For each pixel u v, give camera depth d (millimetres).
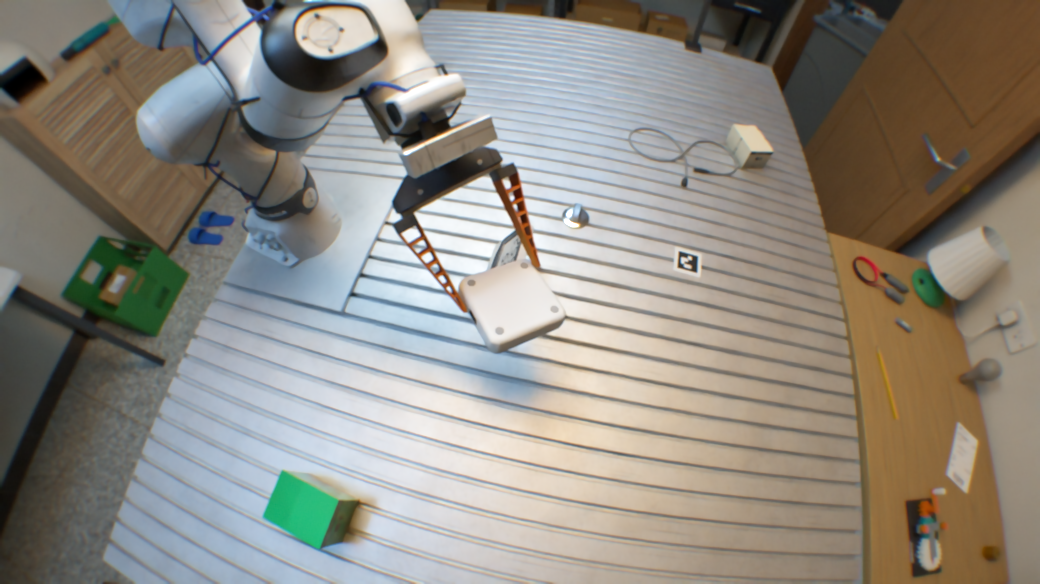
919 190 791
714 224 778
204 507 484
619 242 734
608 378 613
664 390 605
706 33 2241
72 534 1015
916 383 671
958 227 778
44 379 1197
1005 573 465
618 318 661
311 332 633
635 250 728
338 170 816
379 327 642
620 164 834
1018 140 502
